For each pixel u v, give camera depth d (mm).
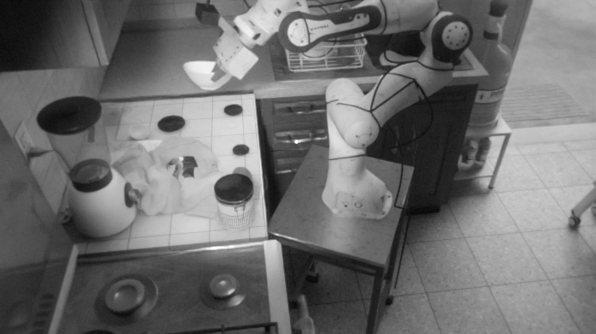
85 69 1805
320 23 1222
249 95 1920
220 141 1702
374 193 1527
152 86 1972
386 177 1695
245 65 1310
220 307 1209
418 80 1327
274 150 2196
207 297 1230
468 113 2193
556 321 2187
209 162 1567
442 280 2353
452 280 2353
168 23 2332
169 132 1741
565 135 3201
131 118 1806
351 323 2181
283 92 1969
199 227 1403
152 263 1313
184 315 1195
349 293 2299
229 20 2212
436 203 2551
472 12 2505
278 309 1193
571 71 3822
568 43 4171
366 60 2122
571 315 2209
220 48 1354
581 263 2427
